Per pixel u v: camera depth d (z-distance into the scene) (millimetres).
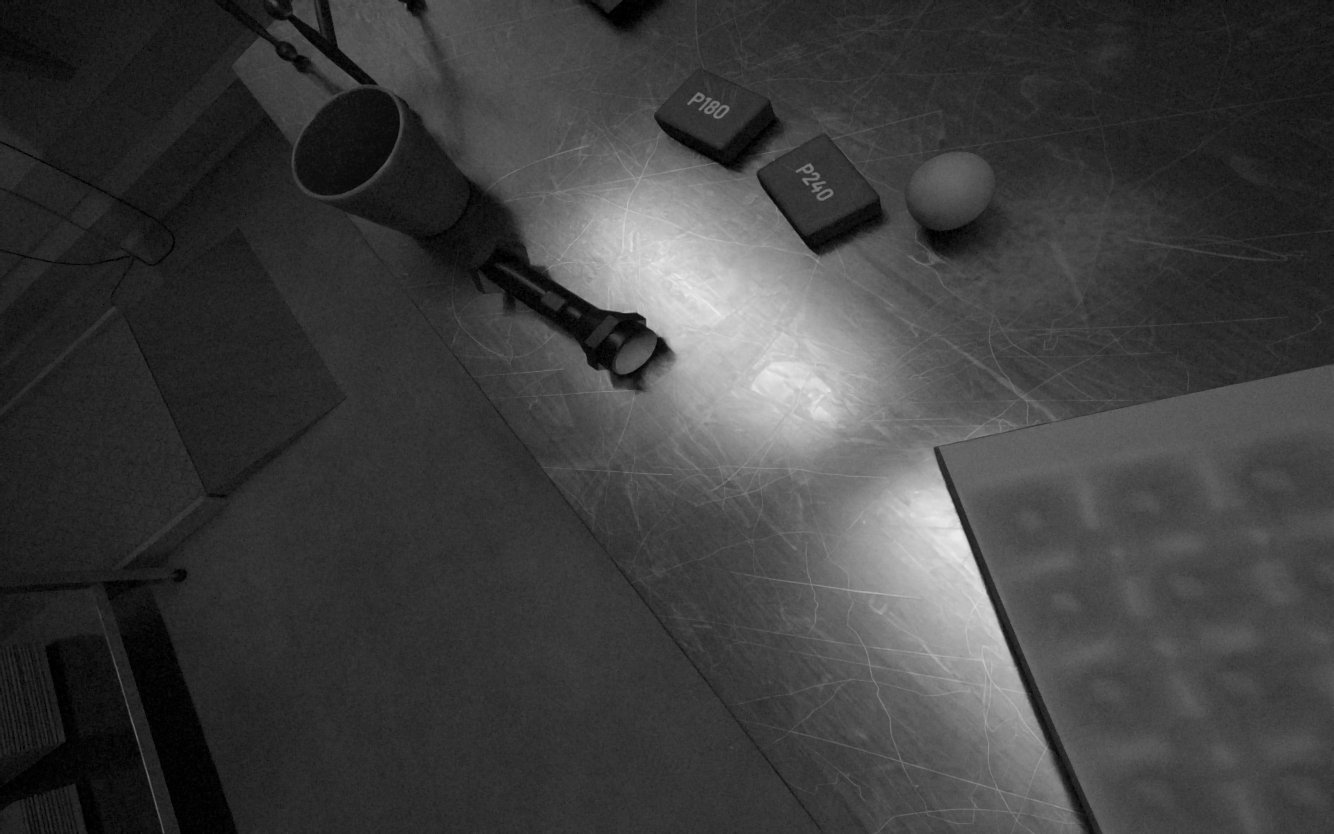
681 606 401
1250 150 339
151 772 1419
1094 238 357
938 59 414
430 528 1536
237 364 1905
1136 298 343
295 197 2013
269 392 1831
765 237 434
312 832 1477
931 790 330
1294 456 294
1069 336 351
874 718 347
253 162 2137
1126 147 361
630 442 440
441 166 502
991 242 377
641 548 420
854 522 373
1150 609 295
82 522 1976
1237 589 291
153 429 1945
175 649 1780
